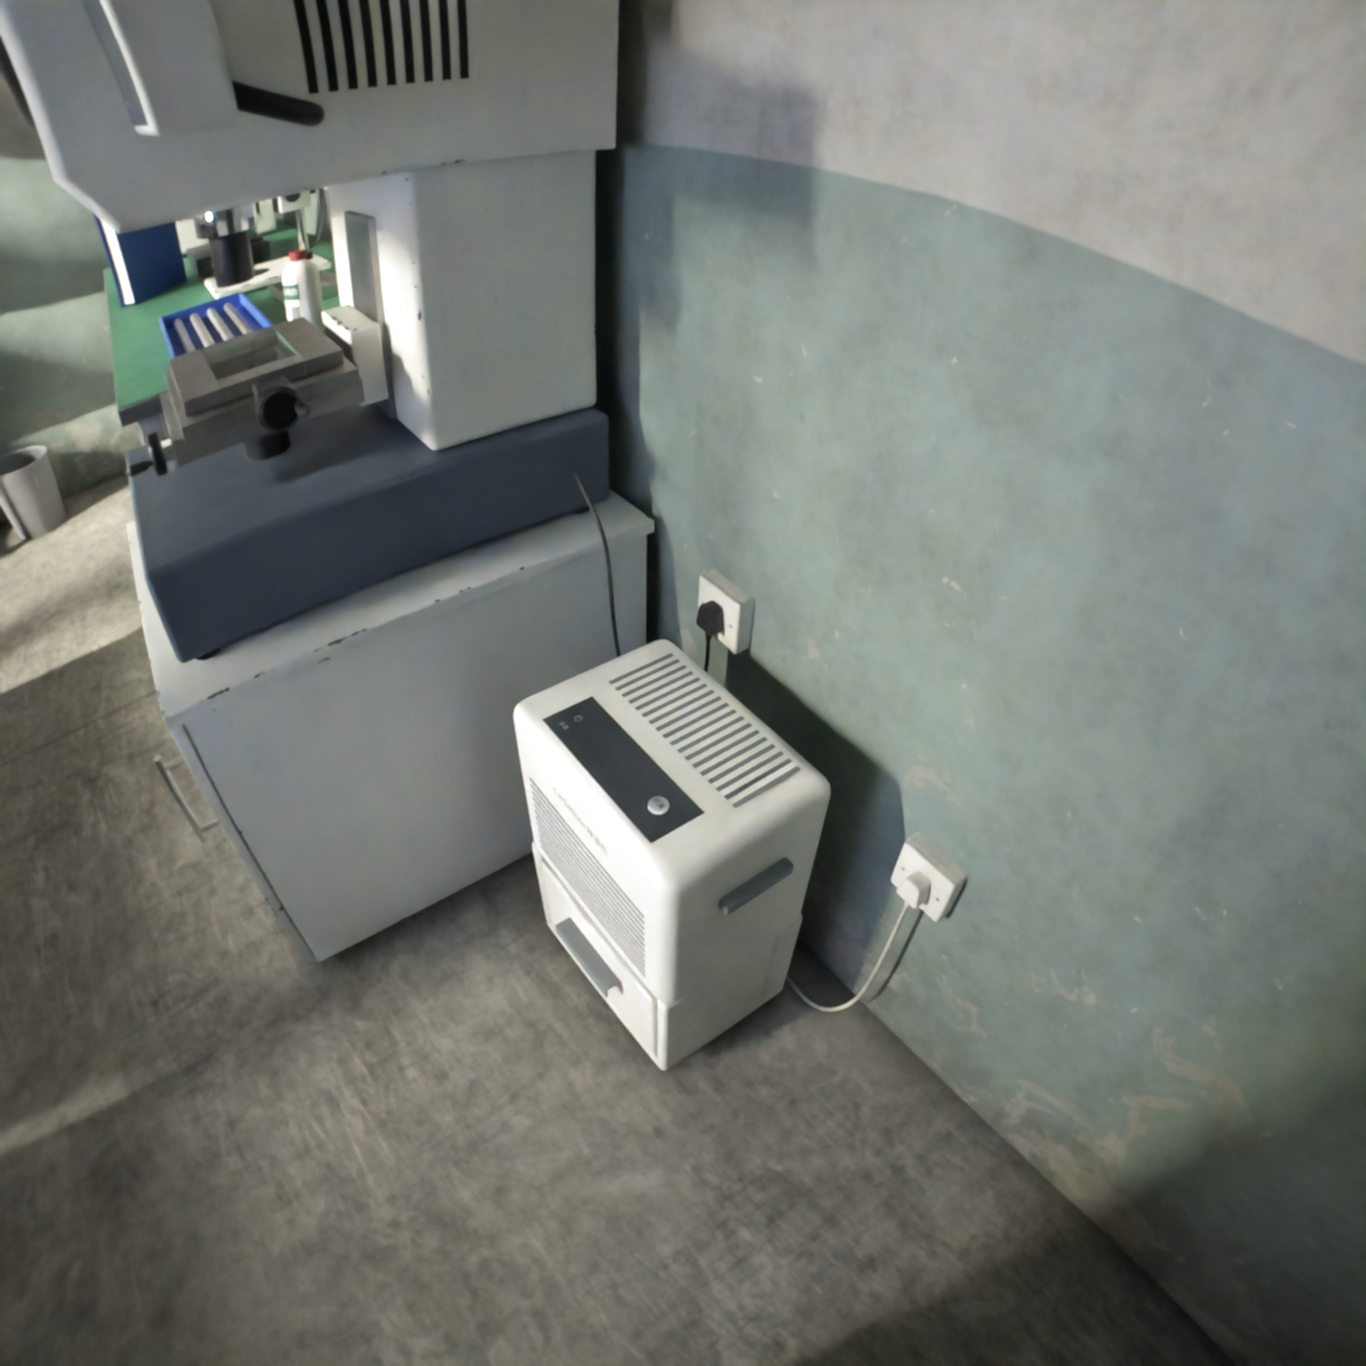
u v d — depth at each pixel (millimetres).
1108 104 440
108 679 1727
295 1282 852
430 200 766
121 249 1520
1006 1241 954
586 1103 1121
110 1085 1014
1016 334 609
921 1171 1050
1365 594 445
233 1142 989
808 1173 1051
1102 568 639
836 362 787
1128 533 604
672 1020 1013
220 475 940
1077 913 810
